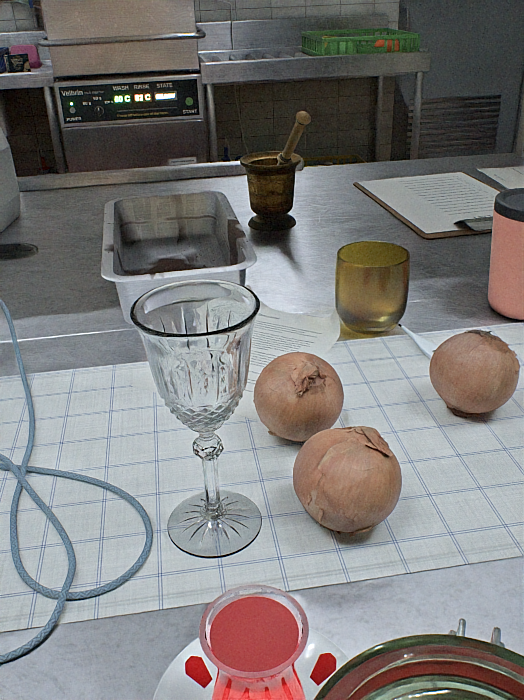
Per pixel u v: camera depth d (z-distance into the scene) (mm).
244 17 3729
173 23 3013
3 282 889
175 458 548
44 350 720
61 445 569
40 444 571
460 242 961
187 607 419
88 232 1055
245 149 4084
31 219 1124
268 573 439
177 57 3084
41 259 959
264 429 579
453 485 508
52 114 3176
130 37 2948
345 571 439
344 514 432
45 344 732
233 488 514
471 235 984
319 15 3782
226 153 3866
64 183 1282
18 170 3941
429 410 596
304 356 549
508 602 414
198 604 421
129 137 3212
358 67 3263
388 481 436
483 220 993
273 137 4075
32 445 561
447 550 451
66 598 423
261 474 527
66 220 1112
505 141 4421
